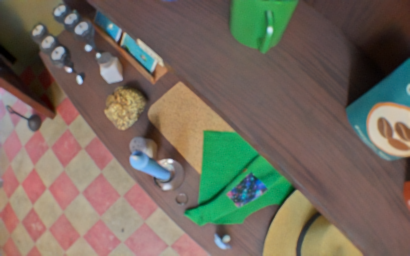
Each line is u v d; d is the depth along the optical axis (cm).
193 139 61.2
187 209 56.8
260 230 55.0
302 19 32.4
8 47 132.5
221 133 61.2
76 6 66.8
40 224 128.6
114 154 60.7
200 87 29.4
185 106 63.6
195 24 32.0
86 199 134.1
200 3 33.2
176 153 60.6
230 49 30.8
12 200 132.4
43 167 139.5
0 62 132.8
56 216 130.6
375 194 25.2
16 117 149.9
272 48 30.8
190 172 59.3
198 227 55.6
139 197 134.7
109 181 137.3
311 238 47.1
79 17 56.9
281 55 30.5
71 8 65.7
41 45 54.3
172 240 127.8
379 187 25.4
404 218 23.8
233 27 29.3
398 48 24.6
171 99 64.2
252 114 28.4
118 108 60.2
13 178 137.0
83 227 129.2
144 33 31.8
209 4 33.1
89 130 146.0
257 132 27.8
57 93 154.0
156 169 37.6
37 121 143.1
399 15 20.8
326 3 30.3
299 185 26.1
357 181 25.8
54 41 54.5
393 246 22.8
